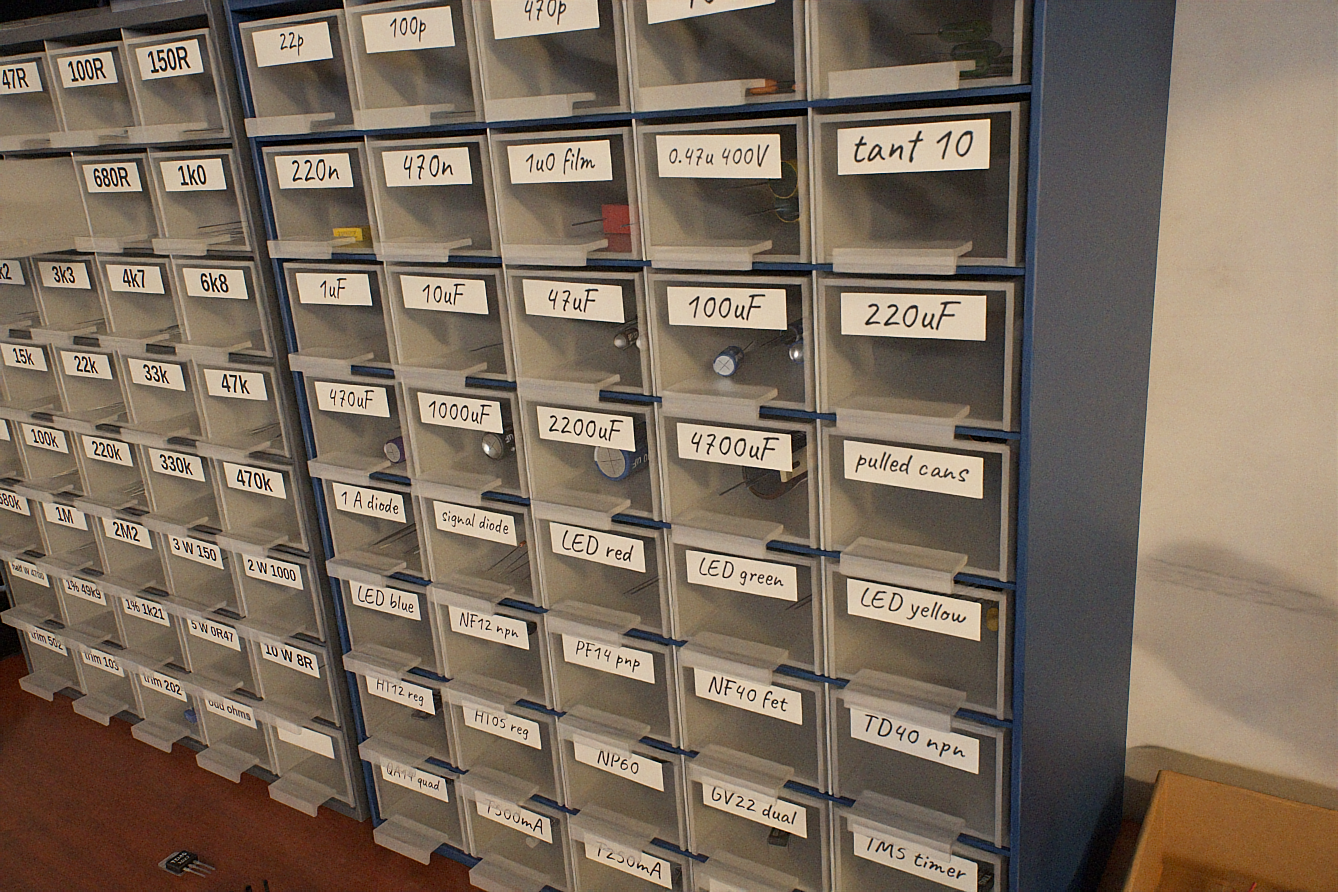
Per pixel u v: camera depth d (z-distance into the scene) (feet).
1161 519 1.461
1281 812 1.361
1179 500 1.441
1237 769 1.504
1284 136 1.261
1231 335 1.350
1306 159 1.256
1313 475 1.346
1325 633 1.392
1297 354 1.317
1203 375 1.381
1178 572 1.469
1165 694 1.528
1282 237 1.291
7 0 2.244
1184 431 1.412
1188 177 1.326
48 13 2.309
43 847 1.693
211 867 1.597
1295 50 1.232
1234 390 1.366
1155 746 1.559
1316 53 1.223
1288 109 1.251
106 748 1.949
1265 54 1.248
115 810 1.769
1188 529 1.446
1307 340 1.307
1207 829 1.417
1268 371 1.339
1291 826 1.360
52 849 1.687
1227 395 1.372
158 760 1.899
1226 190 1.308
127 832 1.711
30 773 1.893
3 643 2.298
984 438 1.333
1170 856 1.454
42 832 1.730
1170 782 1.424
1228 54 1.268
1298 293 1.298
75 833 1.720
